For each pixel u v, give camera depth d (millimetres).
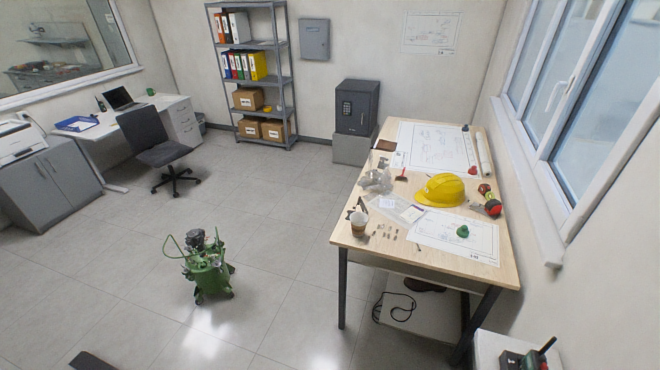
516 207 1448
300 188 3280
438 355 1779
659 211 610
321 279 2262
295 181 3398
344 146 3533
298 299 2120
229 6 3132
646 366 567
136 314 2038
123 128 2899
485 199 1626
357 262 1521
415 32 2971
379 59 3245
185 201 3119
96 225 2823
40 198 2649
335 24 3188
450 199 1551
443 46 2958
